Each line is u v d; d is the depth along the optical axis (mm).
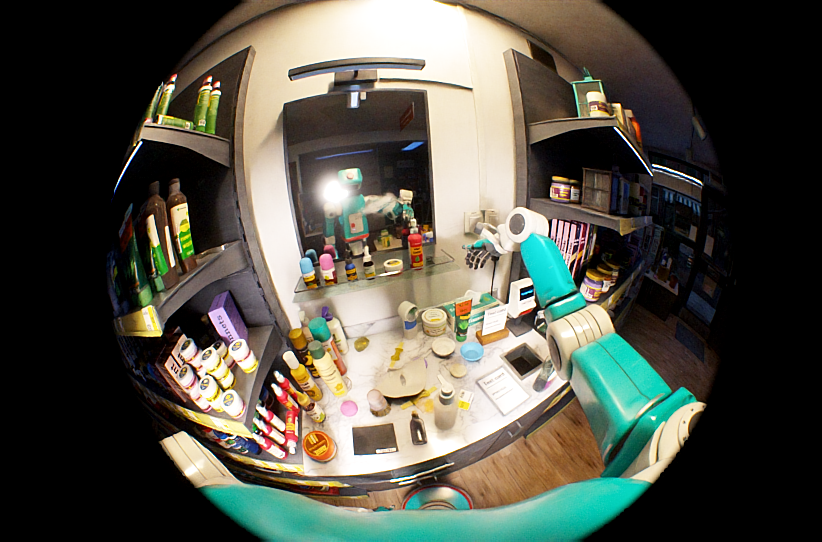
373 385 557
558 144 643
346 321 744
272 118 392
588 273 519
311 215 550
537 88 513
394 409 477
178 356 170
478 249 401
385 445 362
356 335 764
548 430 869
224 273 317
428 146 590
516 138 632
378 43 385
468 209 742
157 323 79
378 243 658
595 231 624
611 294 527
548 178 687
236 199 370
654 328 1216
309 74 310
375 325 776
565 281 227
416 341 741
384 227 645
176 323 340
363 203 594
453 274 828
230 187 348
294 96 389
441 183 671
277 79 329
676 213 998
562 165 690
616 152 532
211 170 296
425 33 400
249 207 473
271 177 471
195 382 175
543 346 630
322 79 396
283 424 412
